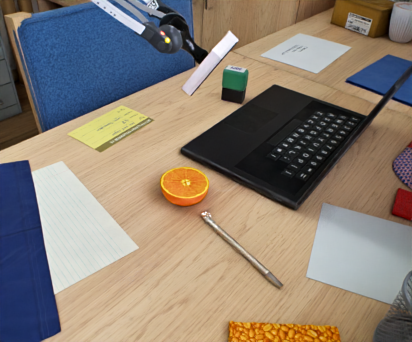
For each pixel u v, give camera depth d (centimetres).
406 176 66.7
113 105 82.1
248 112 78.8
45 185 61.9
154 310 46.0
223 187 63.4
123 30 82.2
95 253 52.0
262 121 76.3
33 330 43.2
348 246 54.6
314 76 96.7
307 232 56.5
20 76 241.1
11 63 241.9
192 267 50.9
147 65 90.3
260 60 103.0
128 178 64.1
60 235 54.1
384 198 62.8
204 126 77.2
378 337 44.2
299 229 56.9
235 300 47.4
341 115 79.1
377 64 102.4
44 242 53.1
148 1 57.4
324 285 49.6
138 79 90.0
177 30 53.9
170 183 58.6
